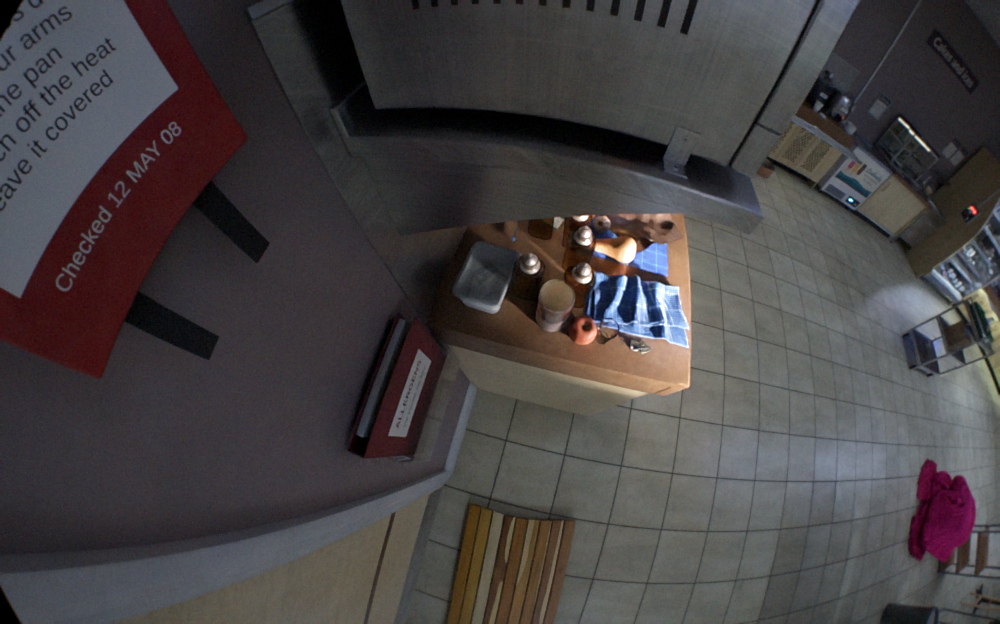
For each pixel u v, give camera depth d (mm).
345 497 425
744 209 220
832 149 1784
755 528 1068
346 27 196
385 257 437
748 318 1612
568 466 1297
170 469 125
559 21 157
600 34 158
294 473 295
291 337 277
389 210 405
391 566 700
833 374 1410
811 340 1530
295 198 238
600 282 708
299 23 146
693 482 1225
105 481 64
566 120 238
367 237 382
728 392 1417
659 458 1292
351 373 412
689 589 971
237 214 157
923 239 1660
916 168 1415
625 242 684
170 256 124
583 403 1098
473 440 1353
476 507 1184
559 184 293
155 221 85
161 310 109
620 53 167
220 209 141
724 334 1568
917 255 1813
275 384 259
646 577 1030
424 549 1089
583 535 1150
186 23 64
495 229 785
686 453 1293
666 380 608
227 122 109
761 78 136
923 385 1244
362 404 426
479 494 1243
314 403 332
